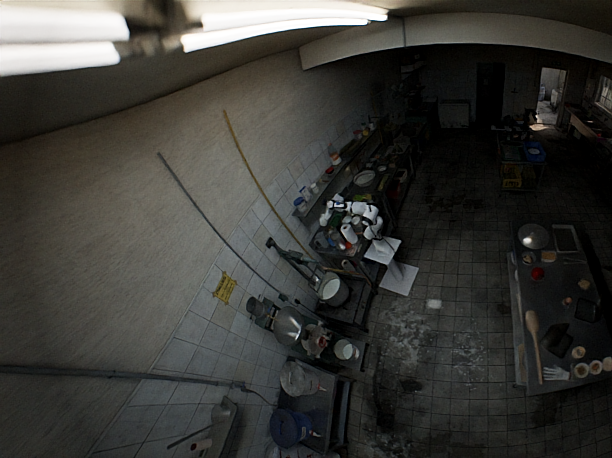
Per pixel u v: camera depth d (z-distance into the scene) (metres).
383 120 3.757
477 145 5.510
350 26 1.190
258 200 1.163
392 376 1.647
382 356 1.809
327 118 2.096
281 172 1.444
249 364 0.634
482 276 2.713
